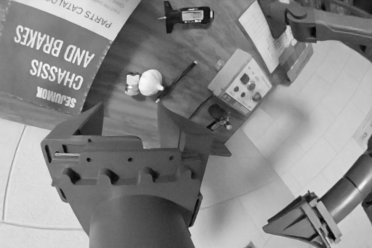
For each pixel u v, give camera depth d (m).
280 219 0.175
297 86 1.092
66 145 0.063
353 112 0.697
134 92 0.303
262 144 1.265
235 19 0.294
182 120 0.114
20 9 0.077
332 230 0.109
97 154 0.059
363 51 0.576
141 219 0.055
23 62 0.134
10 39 0.095
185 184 0.076
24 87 0.159
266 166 1.034
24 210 0.107
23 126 0.183
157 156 0.070
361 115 0.640
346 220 0.565
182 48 0.309
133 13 0.213
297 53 0.479
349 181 0.123
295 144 1.045
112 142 0.071
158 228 0.054
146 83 0.285
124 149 0.065
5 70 0.116
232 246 0.293
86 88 0.235
